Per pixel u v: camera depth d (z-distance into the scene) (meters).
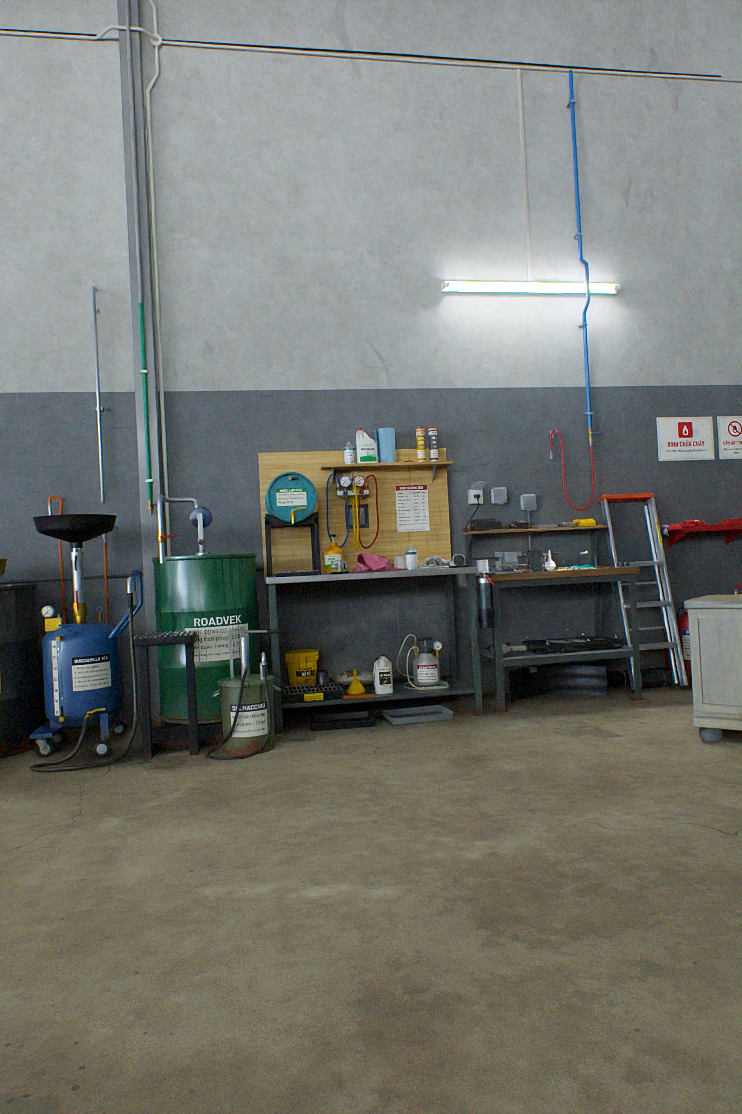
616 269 4.954
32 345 4.329
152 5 4.468
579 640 4.510
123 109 4.348
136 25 4.372
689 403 5.021
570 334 4.889
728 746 3.249
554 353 4.868
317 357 4.606
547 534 4.831
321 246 4.626
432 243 4.746
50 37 4.380
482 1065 1.290
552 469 4.847
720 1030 1.351
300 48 4.618
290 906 1.930
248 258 4.549
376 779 3.022
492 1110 1.184
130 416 4.412
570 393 4.880
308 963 1.649
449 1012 1.445
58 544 4.328
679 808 2.509
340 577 4.020
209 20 4.543
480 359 4.782
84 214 4.394
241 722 3.514
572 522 4.710
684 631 4.790
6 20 4.346
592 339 4.914
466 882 2.020
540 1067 1.277
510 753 3.315
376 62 4.712
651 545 4.835
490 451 4.779
